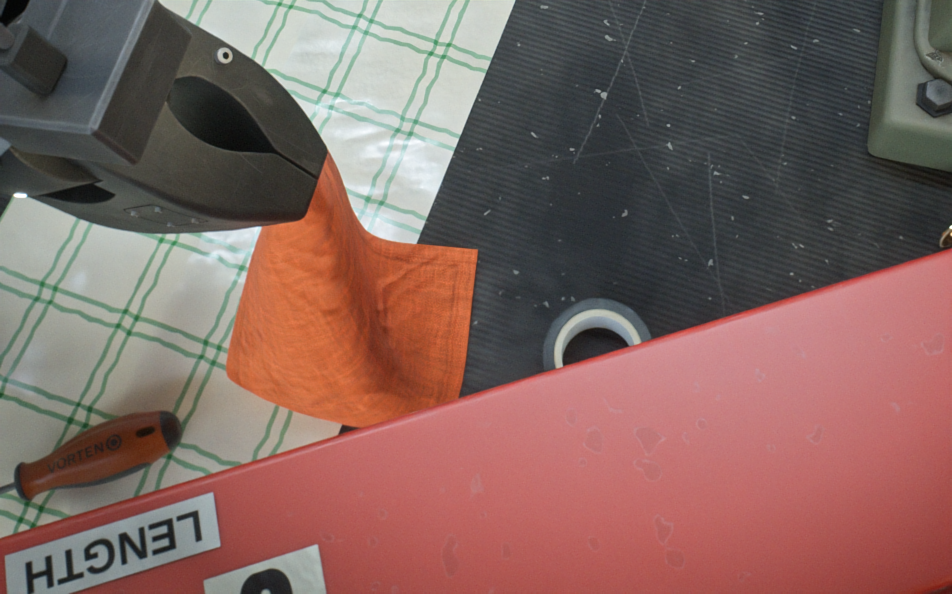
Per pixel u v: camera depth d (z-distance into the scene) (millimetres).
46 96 324
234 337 605
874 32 707
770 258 644
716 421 245
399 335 612
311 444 244
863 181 664
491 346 623
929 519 236
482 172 667
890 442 243
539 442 243
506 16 711
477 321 629
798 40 704
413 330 620
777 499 238
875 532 235
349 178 664
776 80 693
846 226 652
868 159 670
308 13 706
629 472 240
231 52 453
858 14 712
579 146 674
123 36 327
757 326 254
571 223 653
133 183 421
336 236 537
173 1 715
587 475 240
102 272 640
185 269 636
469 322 627
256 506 237
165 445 581
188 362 618
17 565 232
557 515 237
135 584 231
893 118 629
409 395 591
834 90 690
